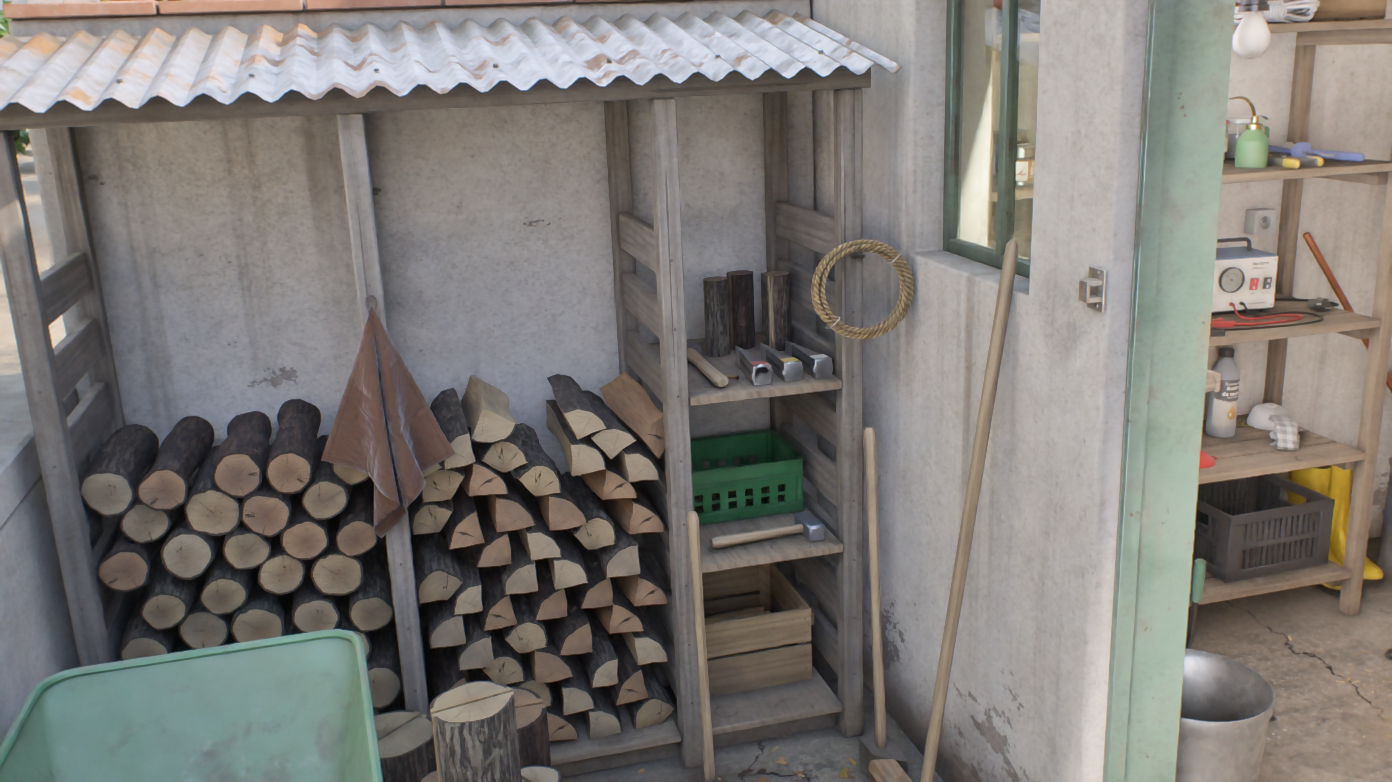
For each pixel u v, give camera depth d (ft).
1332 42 10.718
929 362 8.603
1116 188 6.259
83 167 8.828
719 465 10.805
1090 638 6.948
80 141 8.781
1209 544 11.318
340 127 7.530
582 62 8.222
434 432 8.102
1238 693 8.352
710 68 8.044
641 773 9.357
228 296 9.323
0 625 7.020
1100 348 6.511
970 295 7.889
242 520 8.153
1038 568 7.407
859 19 9.143
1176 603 7.021
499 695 6.110
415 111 9.360
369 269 7.792
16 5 8.397
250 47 8.345
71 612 7.828
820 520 9.847
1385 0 10.040
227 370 9.462
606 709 9.327
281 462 8.142
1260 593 11.052
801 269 9.699
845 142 8.446
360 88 7.427
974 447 7.548
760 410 10.775
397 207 9.501
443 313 9.805
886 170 8.966
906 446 9.147
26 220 7.268
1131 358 6.486
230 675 7.175
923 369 8.712
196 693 7.088
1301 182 11.527
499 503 8.661
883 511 9.729
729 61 8.333
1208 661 8.496
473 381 9.400
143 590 9.469
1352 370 12.454
